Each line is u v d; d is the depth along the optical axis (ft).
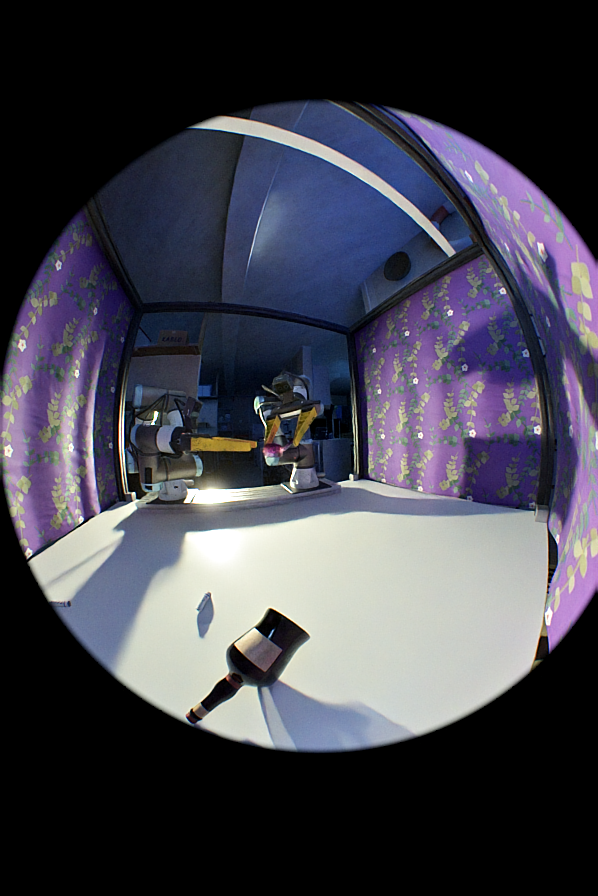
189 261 3.550
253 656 0.247
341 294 6.551
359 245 3.948
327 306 7.415
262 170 1.220
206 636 0.357
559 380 0.533
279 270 4.999
